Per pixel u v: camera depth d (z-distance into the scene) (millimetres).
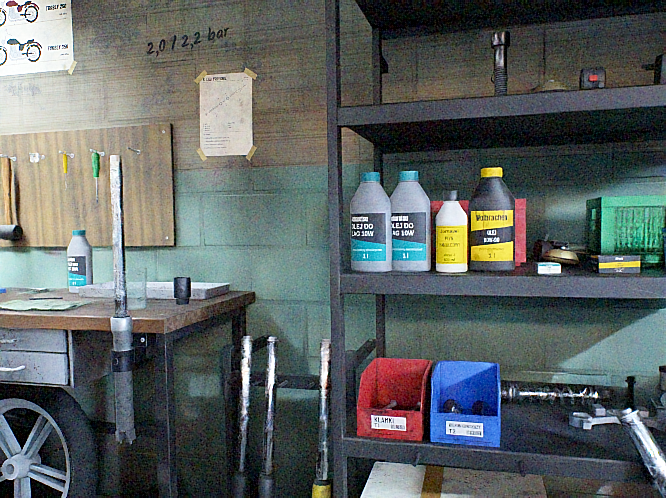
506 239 1305
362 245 1374
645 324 1805
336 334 1339
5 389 1961
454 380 1520
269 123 2097
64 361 1680
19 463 1927
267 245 2125
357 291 1321
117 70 2252
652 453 1144
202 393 2226
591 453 1233
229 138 2137
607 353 1838
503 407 1544
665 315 1789
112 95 2261
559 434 1345
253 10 2091
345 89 2016
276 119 2089
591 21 1801
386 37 1830
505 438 1326
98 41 2267
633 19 1770
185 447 2257
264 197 2117
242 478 1711
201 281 2201
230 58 2125
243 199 2139
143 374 2291
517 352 1910
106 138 2258
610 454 1226
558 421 1431
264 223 2122
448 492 1486
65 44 2304
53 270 2378
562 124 1507
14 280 2432
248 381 1754
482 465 1267
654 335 1800
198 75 2163
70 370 1690
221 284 2112
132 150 2184
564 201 1847
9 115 2396
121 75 2247
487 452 1262
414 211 1350
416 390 1548
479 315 1936
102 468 2365
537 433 1353
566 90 1185
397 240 1369
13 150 2377
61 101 2326
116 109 2260
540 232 1873
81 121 2306
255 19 2090
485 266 1315
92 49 2276
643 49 1766
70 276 2181
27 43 2351
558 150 1844
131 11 2221
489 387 1498
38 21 2331
